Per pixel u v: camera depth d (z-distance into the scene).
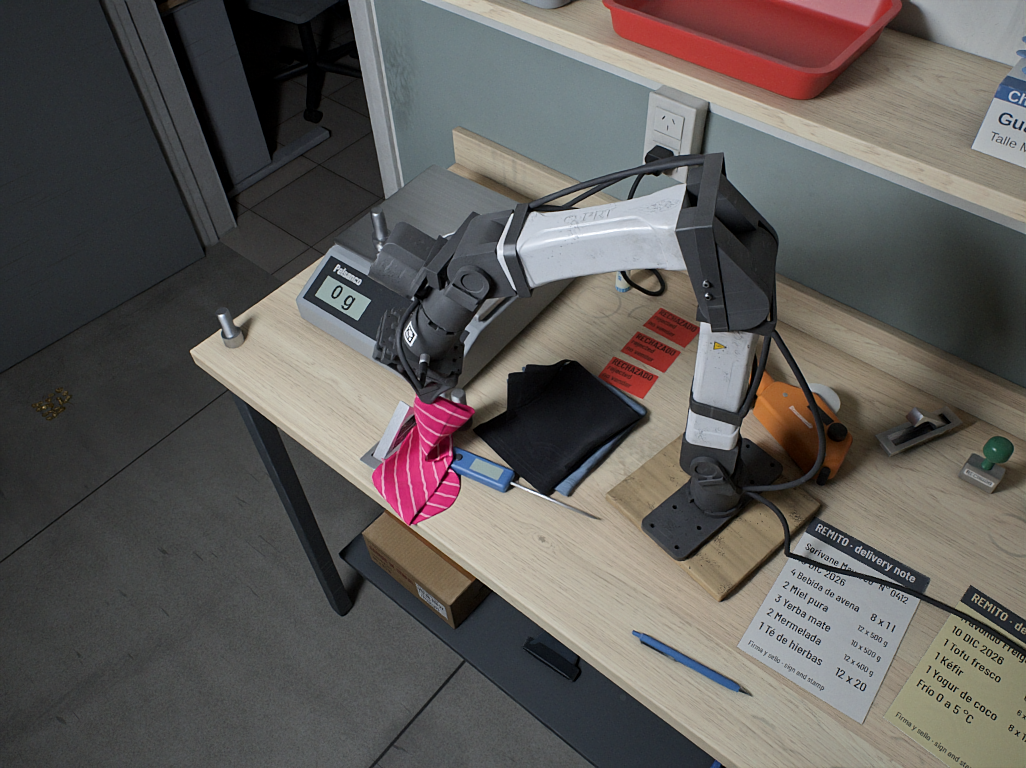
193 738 1.791
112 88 2.266
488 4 0.977
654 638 0.953
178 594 2.009
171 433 2.322
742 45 0.892
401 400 1.188
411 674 1.868
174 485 2.211
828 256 1.158
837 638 0.946
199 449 2.285
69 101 2.203
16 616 1.983
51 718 1.826
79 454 2.285
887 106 0.815
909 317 1.134
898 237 1.069
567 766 1.735
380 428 1.157
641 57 0.887
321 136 3.174
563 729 1.608
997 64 0.860
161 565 2.060
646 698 0.914
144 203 2.521
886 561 1.005
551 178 1.403
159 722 1.814
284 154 3.094
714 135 1.157
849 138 0.786
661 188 1.282
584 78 1.245
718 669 0.928
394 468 1.099
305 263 2.762
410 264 0.855
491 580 1.008
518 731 1.783
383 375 1.219
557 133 1.355
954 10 0.863
